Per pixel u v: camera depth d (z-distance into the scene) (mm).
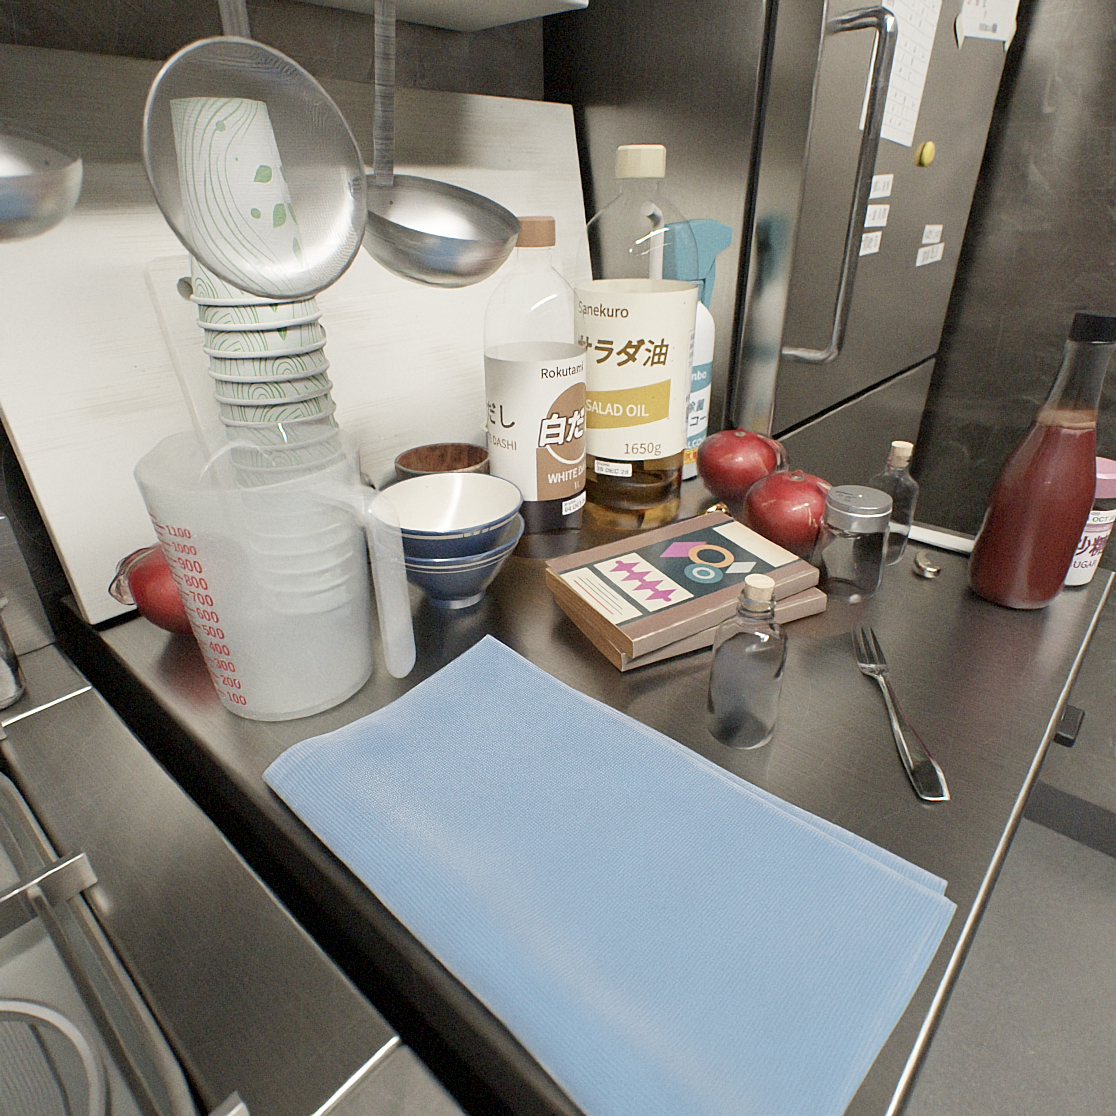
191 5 526
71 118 474
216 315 445
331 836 340
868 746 406
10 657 434
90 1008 264
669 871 326
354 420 617
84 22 484
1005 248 1127
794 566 534
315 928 399
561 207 812
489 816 356
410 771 383
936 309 1121
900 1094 250
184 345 527
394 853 324
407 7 600
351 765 378
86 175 484
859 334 909
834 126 695
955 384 1242
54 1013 286
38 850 353
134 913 317
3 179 228
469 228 433
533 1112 262
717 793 365
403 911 305
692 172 751
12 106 451
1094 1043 1053
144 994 288
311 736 419
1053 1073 1018
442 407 683
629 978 281
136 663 488
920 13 758
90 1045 275
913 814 361
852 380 939
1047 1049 1046
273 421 474
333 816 347
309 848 348
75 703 450
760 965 286
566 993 265
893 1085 252
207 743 416
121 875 335
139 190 508
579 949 291
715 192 742
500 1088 277
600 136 808
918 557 589
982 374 1209
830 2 622
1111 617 1206
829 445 948
